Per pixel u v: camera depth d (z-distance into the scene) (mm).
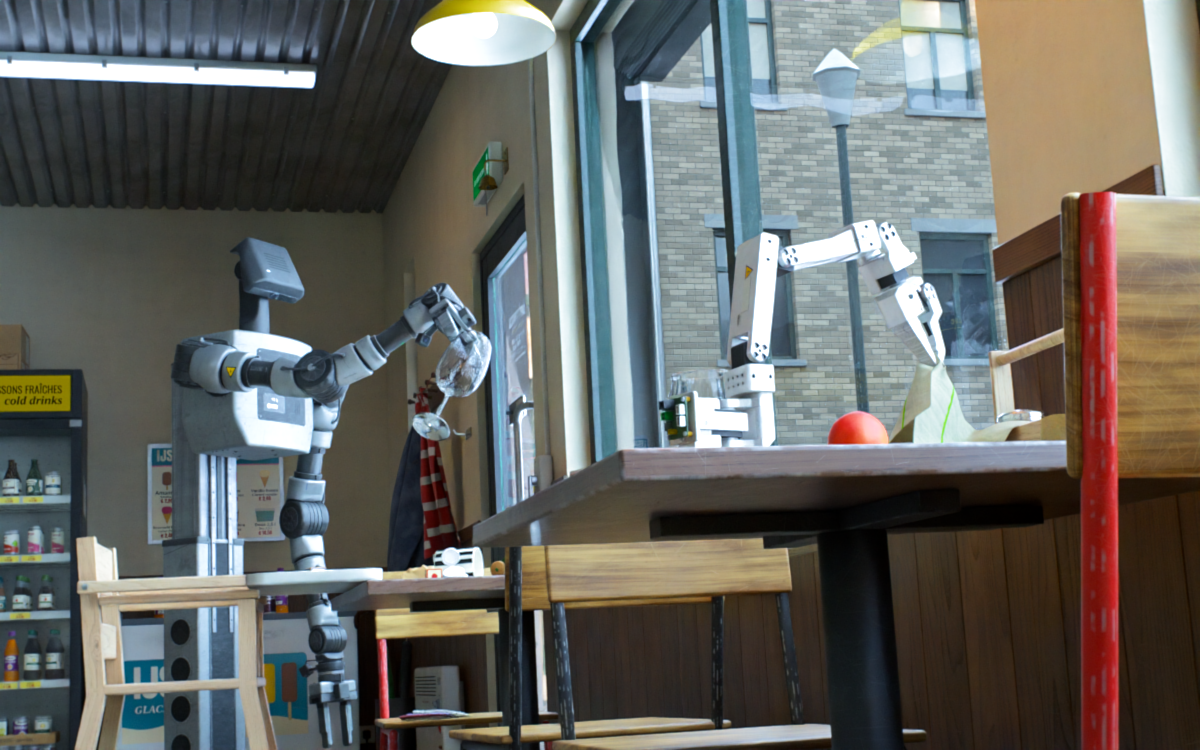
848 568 1770
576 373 4850
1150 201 1008
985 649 2365
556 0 4900
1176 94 1967
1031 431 1795
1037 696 2224
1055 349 2178
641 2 4805
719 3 3709
